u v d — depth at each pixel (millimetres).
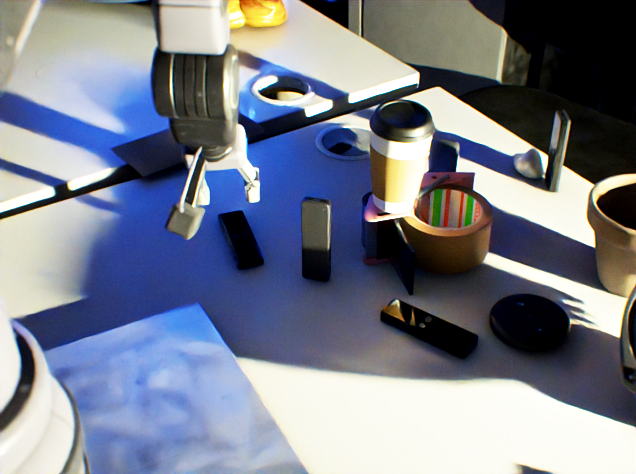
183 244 1014
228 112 681
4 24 445
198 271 975
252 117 1235
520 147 1185
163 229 1038
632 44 1657
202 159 751
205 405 796
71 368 834
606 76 1826
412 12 2066
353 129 1222
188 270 977
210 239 1022
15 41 455
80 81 1324
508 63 1982
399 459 767
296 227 1041
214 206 1076
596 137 1667
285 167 1146
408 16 2079
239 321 910
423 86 2139
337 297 940
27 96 1286
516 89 1832
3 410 494
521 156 1124
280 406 817
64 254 1000
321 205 901
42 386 510
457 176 1010
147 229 1038
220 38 654
